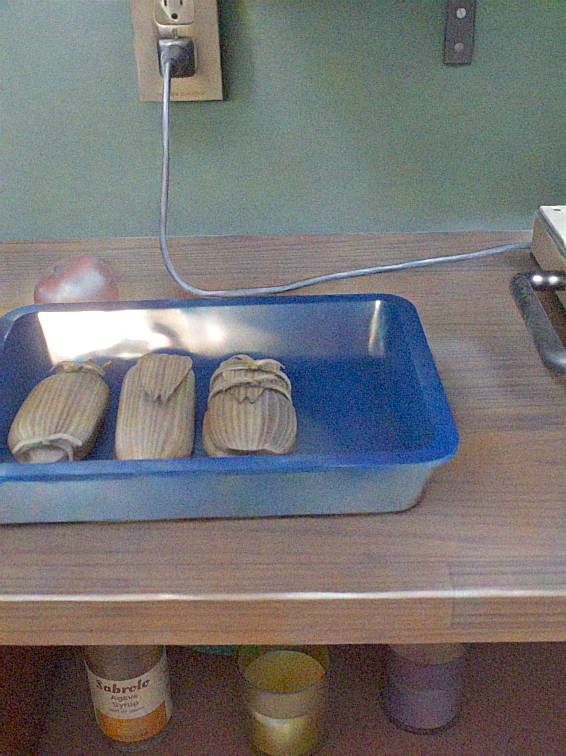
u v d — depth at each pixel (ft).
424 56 2.590
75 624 1.494
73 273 2.173
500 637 1.495
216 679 2.467
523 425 1.869
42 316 2.044
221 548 1.559
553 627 1.482
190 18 2.422
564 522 1.595
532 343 2.179
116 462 1.518
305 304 2.045
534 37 2.558
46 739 2.305
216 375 1.873
